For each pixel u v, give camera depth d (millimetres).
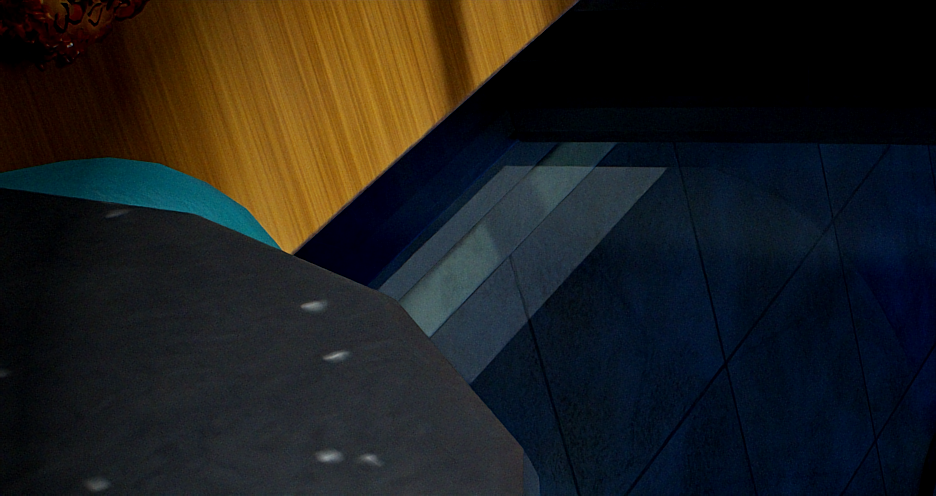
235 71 478
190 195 134
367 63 523
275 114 492
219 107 474
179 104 461
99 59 437
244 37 480
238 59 478
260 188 490
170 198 133
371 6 523
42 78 422
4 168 415
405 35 537
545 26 599
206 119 470
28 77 419
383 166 533
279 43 491
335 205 517
